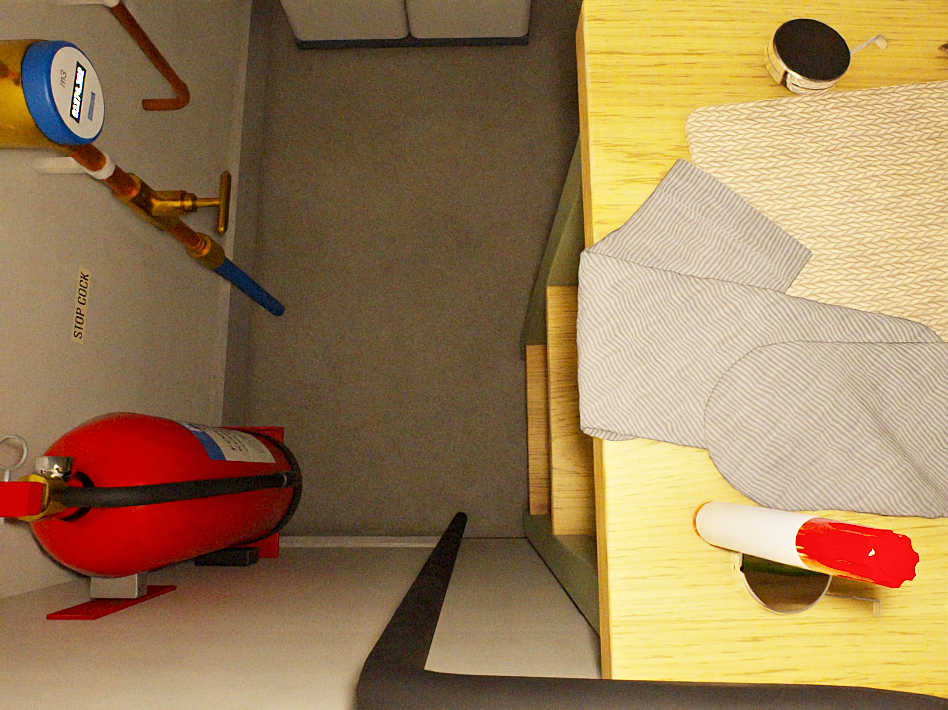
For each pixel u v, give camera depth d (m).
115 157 0.773
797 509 0.298
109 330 0.759
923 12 0.348
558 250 0.601
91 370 0.723
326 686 0.342
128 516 0.514
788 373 0.298
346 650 0.412
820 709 0.152
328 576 0.714
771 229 0.317
